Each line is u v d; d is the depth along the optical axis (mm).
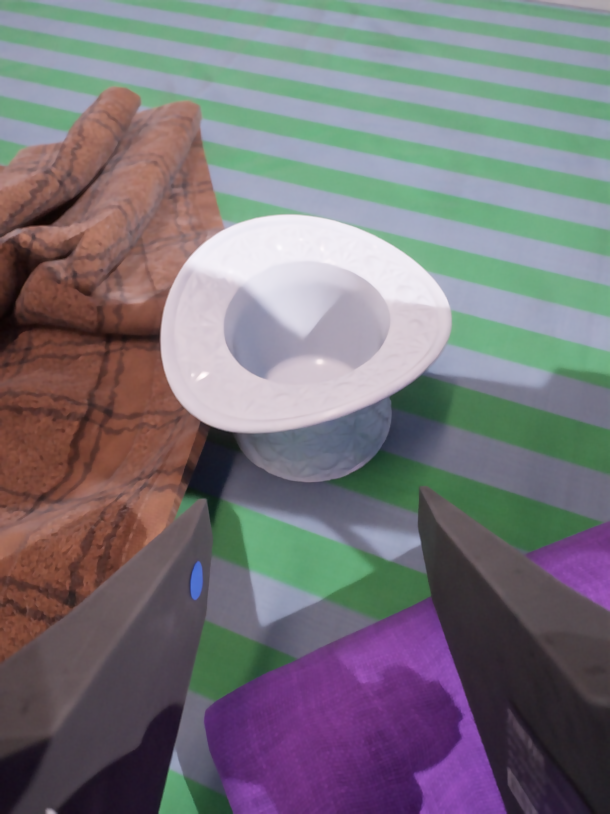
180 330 163
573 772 62
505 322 229
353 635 143
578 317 230
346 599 170
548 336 225
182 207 265
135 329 212
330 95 324
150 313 210
